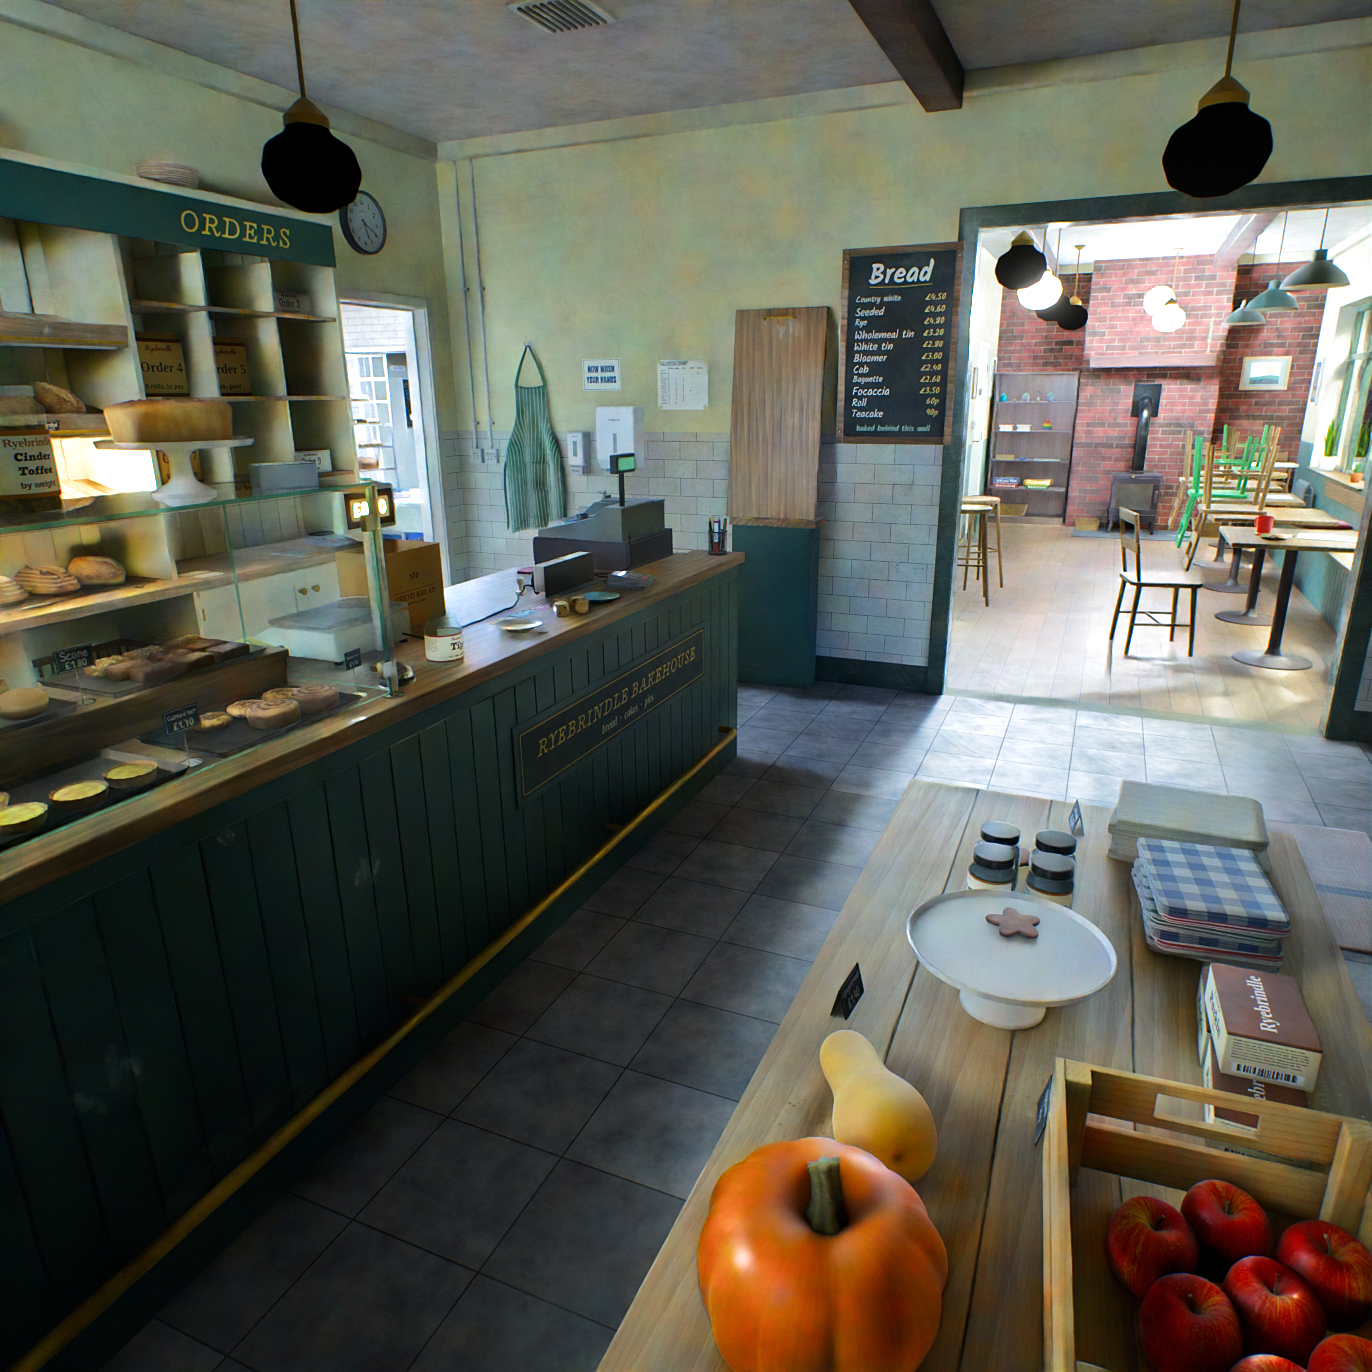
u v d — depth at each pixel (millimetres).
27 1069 1406
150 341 3575
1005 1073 1122
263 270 3932
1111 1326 805
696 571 3508
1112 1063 1135
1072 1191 940
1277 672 5359
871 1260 731
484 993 2523
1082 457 10828
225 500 1624
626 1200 1897
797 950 2739
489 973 2534
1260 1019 1041
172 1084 1646
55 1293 1488
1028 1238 903
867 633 5089
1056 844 1467
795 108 4428
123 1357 1596
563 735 2746
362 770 1997
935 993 1270
